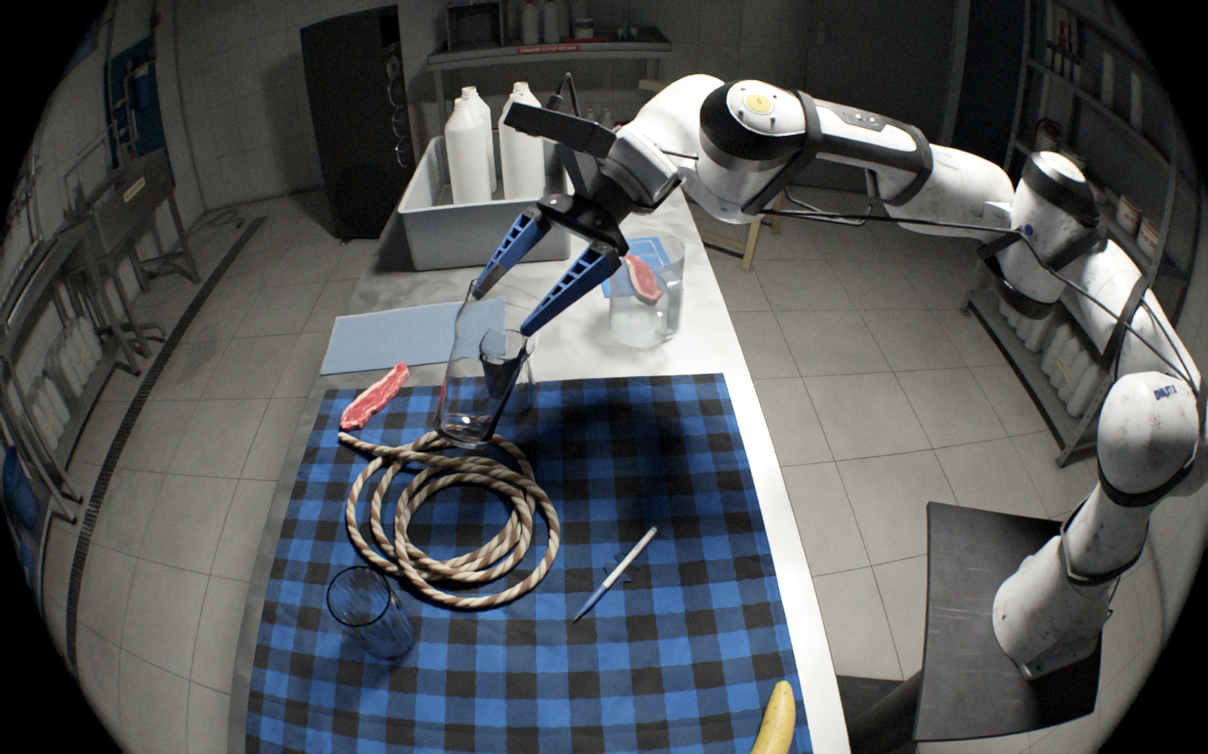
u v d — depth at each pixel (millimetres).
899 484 1714
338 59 2204
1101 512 373
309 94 2330
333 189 2687
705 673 513
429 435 717
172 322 2402
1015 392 2016
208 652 1203
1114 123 1418
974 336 2291
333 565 592
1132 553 335
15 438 1224
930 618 554
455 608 565
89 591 1203
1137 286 375
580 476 700
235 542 1514
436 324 918
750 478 696
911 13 2511
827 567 1510
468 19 2800
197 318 2417
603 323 922
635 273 1003
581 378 830
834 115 506
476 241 1012
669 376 831
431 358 859
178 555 1436
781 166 521
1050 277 519
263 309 2447
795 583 586
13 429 1207
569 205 596
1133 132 1029
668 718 477
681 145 591
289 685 470
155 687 1037
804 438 1876
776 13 2915
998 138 3510
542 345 883
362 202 2687
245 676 466
